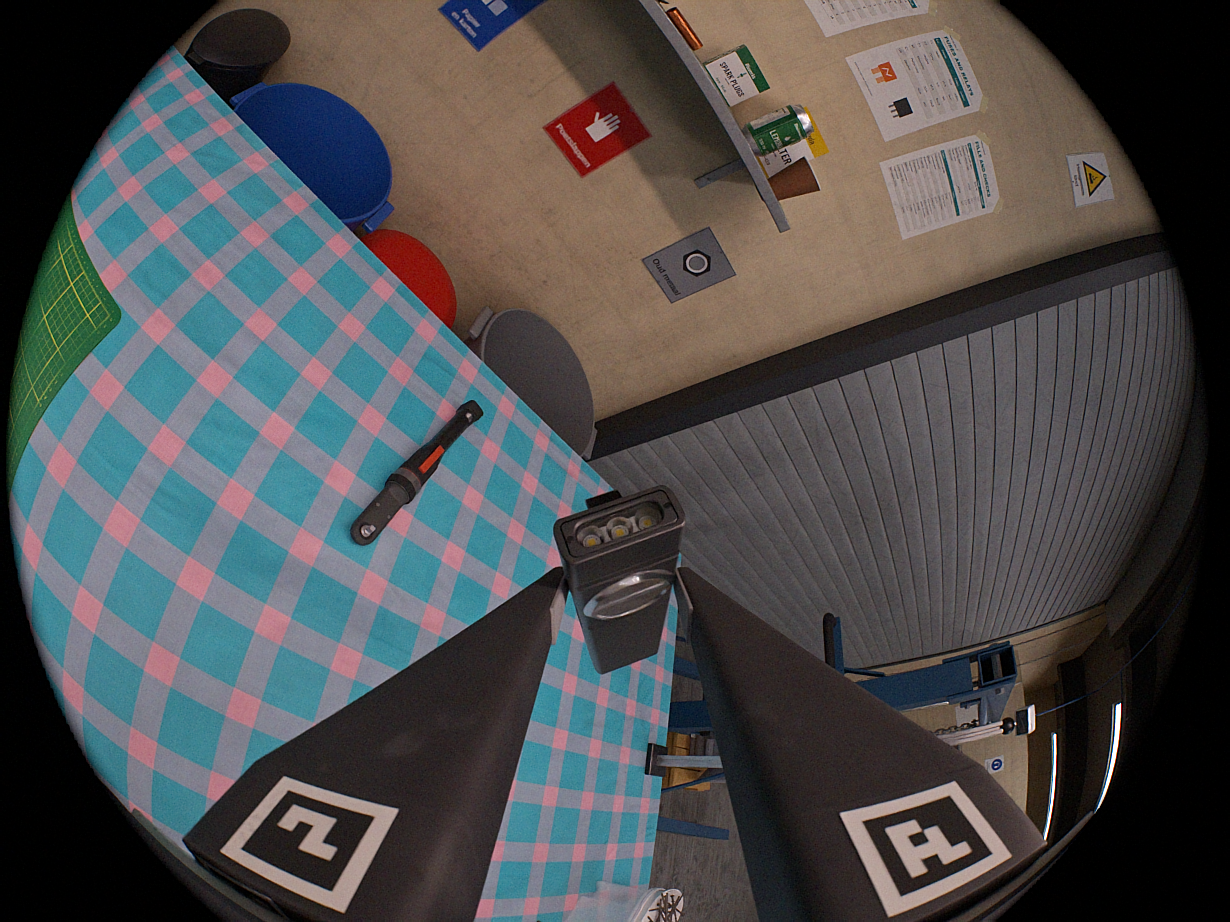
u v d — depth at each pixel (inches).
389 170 35.11
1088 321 33.36
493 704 2.89
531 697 3.65
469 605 22.45
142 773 7.44
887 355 43.77
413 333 24.04
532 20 27.36
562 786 23.24
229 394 14.93
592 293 48.21
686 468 63.05
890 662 121.05
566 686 26.23
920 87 25.75
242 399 15.40
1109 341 33.77
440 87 32.21
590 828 23.66
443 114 34.28
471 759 2.29
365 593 18.03
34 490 6.73
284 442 16.67
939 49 22.13
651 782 29.81
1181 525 38.83
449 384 25.41
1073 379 39.59
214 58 17.25
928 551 71.67
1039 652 125.73
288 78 29.68
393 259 38.54
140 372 11.68
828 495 63.44
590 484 34.22
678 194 38.62
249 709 12.34
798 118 24.34
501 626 4.23
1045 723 164.91
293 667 14.39
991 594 83.06
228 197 15.45
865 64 25.85
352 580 17.71
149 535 11.12
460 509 23.79
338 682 15.70
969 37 19.59
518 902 17.61
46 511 7.24
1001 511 60.52
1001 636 102.66
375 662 17.36
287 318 17.77
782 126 24.99
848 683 2.98
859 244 38.87
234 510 14.23
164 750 8.82
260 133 29.41
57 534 7.60
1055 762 113.67
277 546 15.37
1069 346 36.61
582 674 27.68
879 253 39.04
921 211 34.58
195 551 12.53
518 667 3.48
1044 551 67.68
